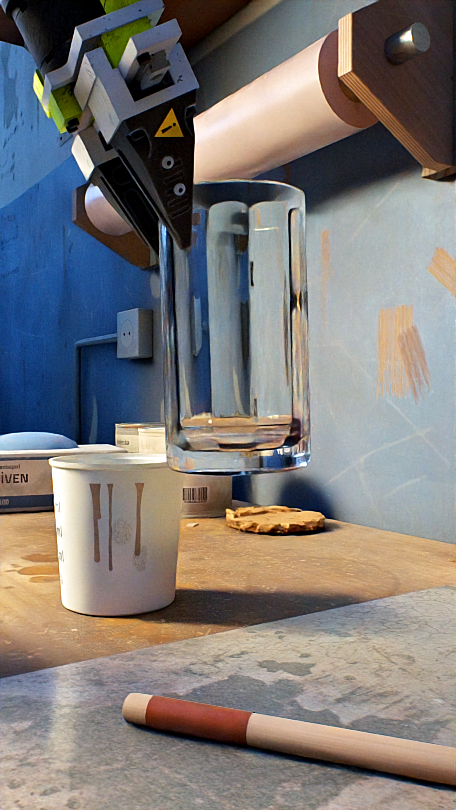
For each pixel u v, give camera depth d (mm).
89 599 451
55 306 1661
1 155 2001
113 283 1401
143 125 323
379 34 651
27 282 1823
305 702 322
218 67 1089
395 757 254
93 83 321
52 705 318
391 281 800
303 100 704
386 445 808
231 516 755
